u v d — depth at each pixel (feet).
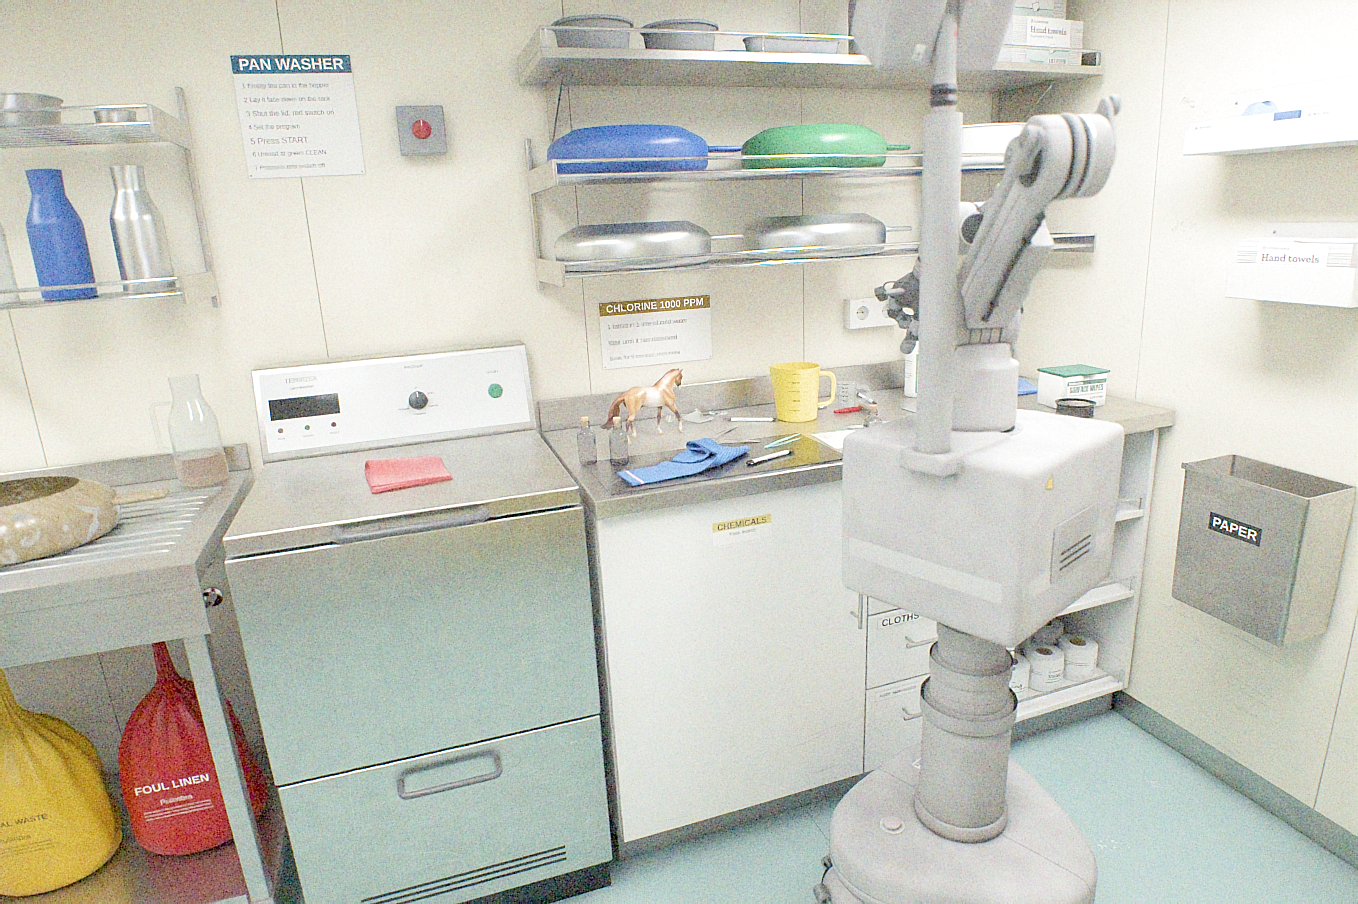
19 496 5.036
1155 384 6.589
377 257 5.983
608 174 5.373
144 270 4.891
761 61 5.574
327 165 5.714
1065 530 4.035
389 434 5.910
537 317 6.487
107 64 5.135
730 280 6.962
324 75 5.570
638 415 6.919
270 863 5.196
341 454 5.763
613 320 6.691
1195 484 5.760
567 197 6.341
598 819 5.405
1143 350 6.657
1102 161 3.111
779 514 5.461
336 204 5.804
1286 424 5.587
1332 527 5.165
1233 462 5.987
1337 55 4.922
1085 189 3.197
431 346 6.266
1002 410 4.237
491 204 6.164
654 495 5.045
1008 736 4.754
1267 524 5.275
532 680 4.995
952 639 4.627
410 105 5.810
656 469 5.407
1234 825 5.935
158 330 5.608
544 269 5.986
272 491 4.968
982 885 4.519
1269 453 5.734
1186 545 5.902
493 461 5.401
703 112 6.537
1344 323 5.126
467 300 6.274
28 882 4.860
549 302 6.490
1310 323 5.336
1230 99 5.626
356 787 4.774
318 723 4.604
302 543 4.346
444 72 5.832
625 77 5.925
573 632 5.010
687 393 7.022
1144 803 6.237
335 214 5.817
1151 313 6.534
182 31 5.233
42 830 4.826
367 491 4.882
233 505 5.289
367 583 4.510
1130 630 7.055
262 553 4.321
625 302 6.688
